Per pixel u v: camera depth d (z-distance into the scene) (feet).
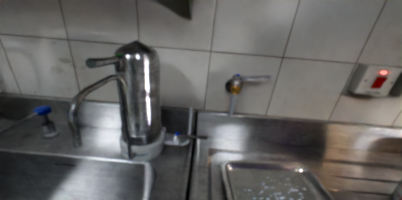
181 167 1.488
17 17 1.529
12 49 1.655
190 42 1.551
